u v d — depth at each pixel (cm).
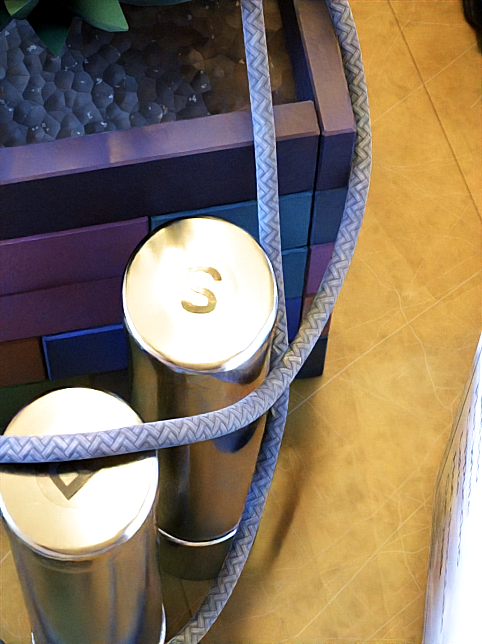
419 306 45.6
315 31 35.9
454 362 44.9
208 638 41.3
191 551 40.2
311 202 37.1
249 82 34.1
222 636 41.4
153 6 38.3
